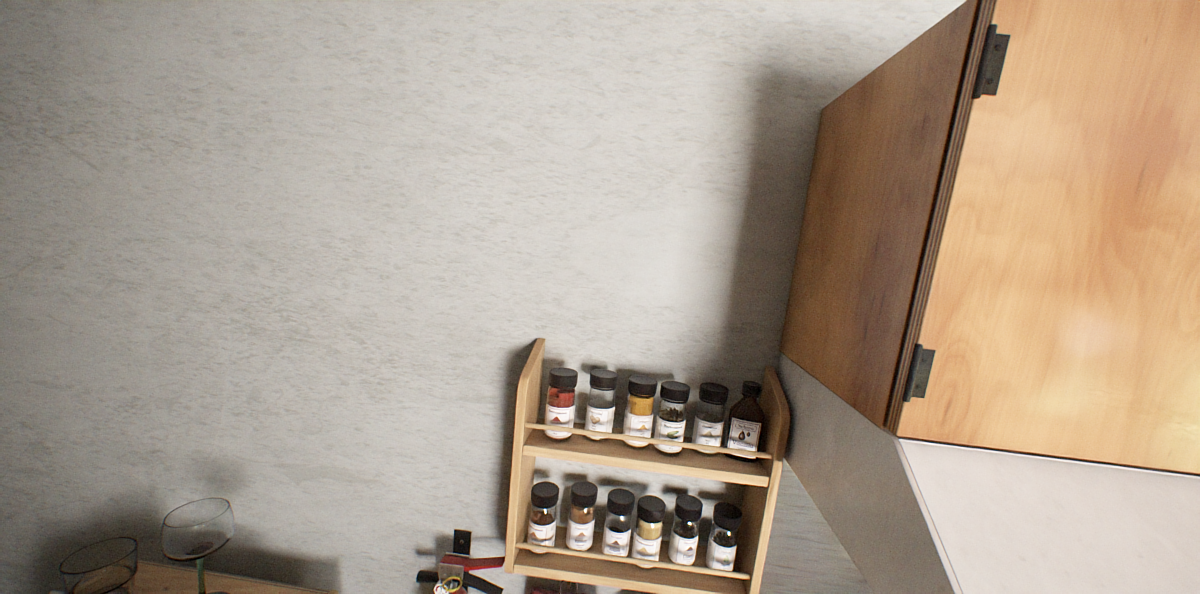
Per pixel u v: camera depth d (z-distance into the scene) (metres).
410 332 0.723
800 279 0.637
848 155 0.529
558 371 0.655
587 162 0.664
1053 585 0.305
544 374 0.722
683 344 0.701
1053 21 0.322
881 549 0.382
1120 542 0.330
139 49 0.673
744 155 0.650
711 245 0.674
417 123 0.668
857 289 0.470
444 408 0.741
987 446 0.377
